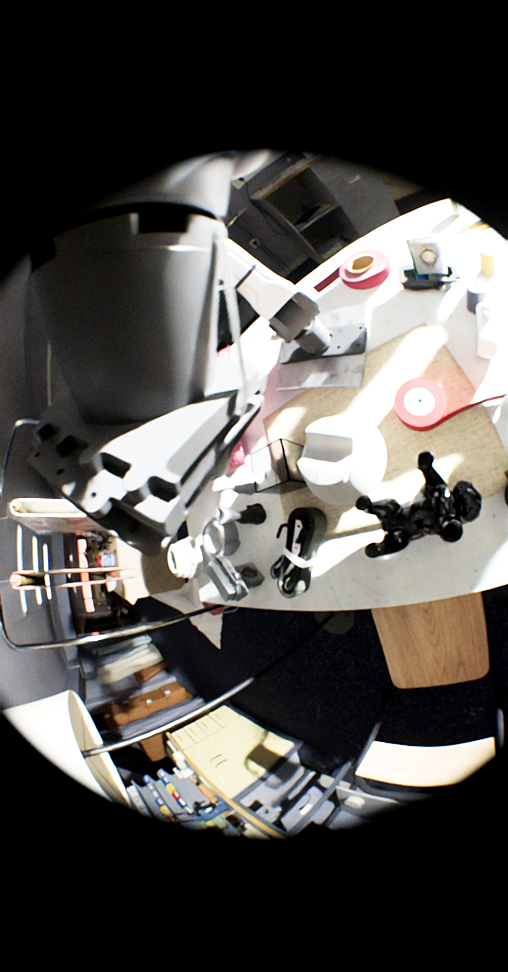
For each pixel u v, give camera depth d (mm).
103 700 1977
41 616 1980
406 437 267
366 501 235
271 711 1379
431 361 229
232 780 673
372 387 301
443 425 228
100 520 51
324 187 430
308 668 1182
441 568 224
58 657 2118
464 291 161
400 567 266
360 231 742
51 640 2092
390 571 276
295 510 356
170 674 3250
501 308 125
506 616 480
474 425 196
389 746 255
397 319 257
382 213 547
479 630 331
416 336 239
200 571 554
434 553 234
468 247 114
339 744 885
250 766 829
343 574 330
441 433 231
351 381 314
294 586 346
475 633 337
